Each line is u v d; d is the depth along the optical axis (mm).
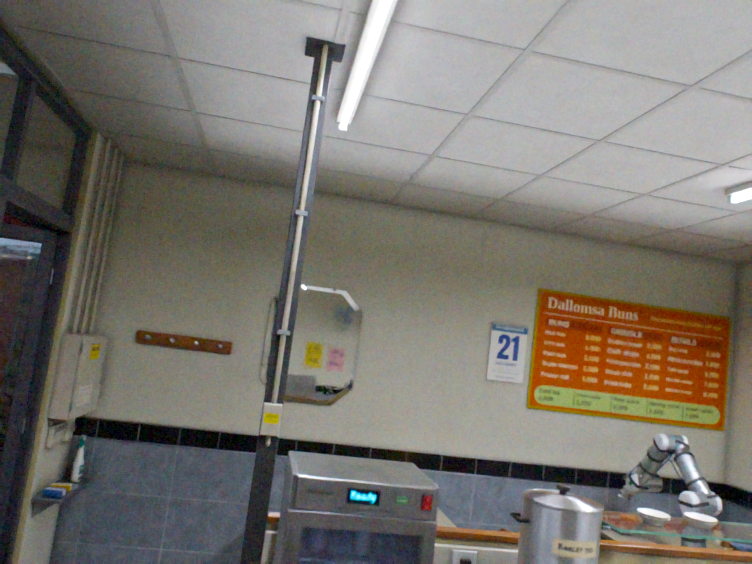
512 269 4495
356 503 1659
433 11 1856
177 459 3976
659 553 2213
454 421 4322
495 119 2613
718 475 4639
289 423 4125
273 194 4239
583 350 4523
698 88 2112
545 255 4549
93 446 3896
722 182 3030
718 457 4652
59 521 3825
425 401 4299
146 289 4040
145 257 4057
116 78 2702
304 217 2087
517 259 4508
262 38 2164
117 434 3926
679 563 2230
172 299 4063
